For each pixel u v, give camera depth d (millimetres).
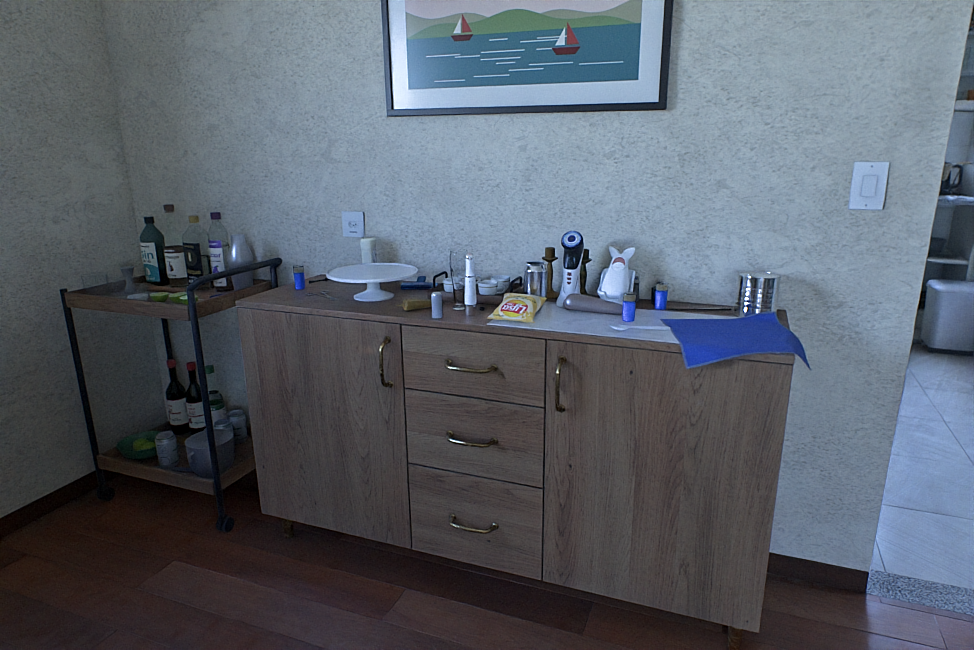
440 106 1927
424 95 1937
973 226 4183
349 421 1853
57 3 2165
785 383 1387
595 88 1754
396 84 1960
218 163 2302
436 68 1901
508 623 1757
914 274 1611
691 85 1682
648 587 1641
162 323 2543
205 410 2047
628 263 1777
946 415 3049
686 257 1800
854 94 1558
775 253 1715
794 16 1560
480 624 1754
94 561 2032
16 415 2166
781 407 1403
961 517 2232
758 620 1555
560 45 1757
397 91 1965
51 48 2160
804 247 1685
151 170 2424
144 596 1874
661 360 1473
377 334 1738
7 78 2042
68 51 2214
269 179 2241
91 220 2350
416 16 1882
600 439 1580
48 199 2198
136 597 1870
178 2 2185
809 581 1912
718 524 1527
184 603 1844
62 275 2268
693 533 1556
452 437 1738
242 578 1948
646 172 1779
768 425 1424
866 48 1525
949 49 1469
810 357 1751
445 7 1844
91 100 2307
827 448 1798
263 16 2082
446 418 1729
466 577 1944
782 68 1598
